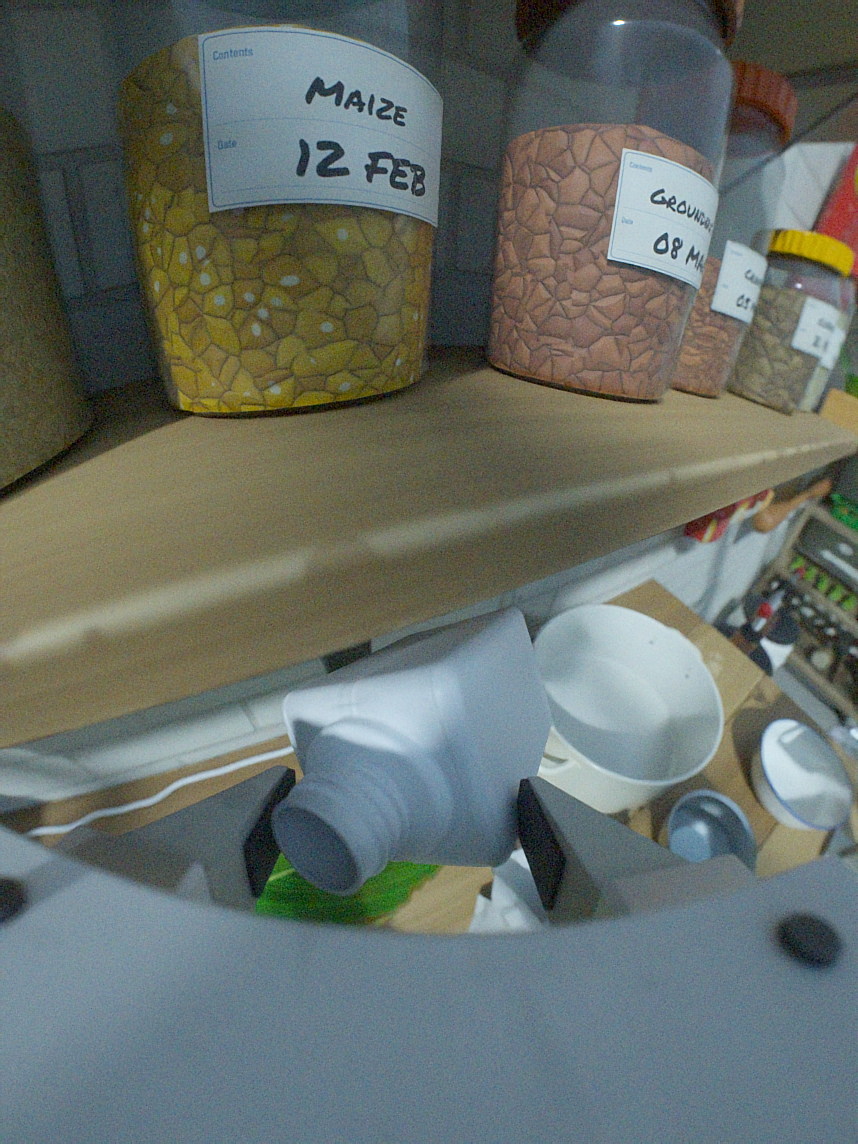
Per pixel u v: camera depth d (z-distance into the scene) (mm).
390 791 76
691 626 610
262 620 53
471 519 61
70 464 81
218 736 401
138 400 134
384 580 59
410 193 74
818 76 95
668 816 331
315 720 98
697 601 1104
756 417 180
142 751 358
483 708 91
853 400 506
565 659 551
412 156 68
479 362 189
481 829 78
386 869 325
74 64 69
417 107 60
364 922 278
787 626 1192
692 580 917
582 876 54
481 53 126
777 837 314
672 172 78
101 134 94
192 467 75
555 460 82
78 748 311
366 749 84
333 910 288
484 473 74
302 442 85
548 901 62
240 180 56
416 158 69
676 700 452
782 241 164
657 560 686
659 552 668
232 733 409
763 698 479
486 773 82
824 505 1328
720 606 1446
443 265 216
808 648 1494
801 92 115
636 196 86
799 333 185
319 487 67
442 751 81
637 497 80
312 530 56
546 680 521
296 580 51
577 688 509
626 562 613
